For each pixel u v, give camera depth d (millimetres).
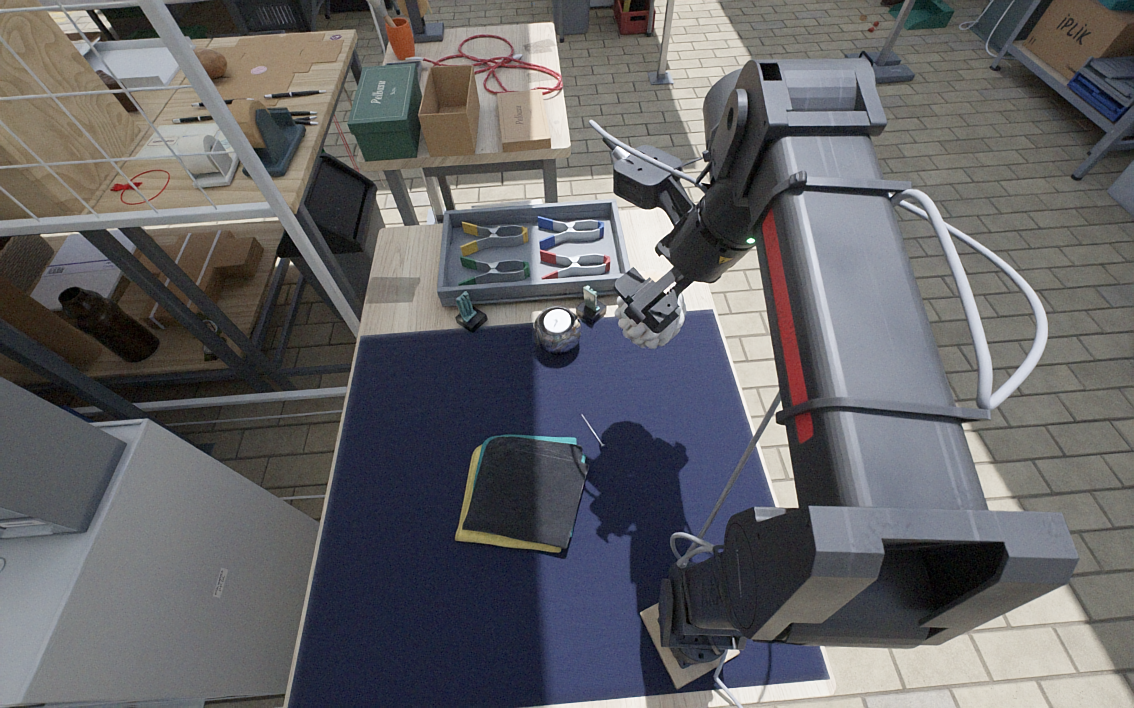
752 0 3103
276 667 1066
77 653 645
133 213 838
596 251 875
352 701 525
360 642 556
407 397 734
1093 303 1679
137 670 730
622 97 2497
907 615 209
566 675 533
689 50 2759
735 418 700
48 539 687
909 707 1071
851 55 2598
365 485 659
